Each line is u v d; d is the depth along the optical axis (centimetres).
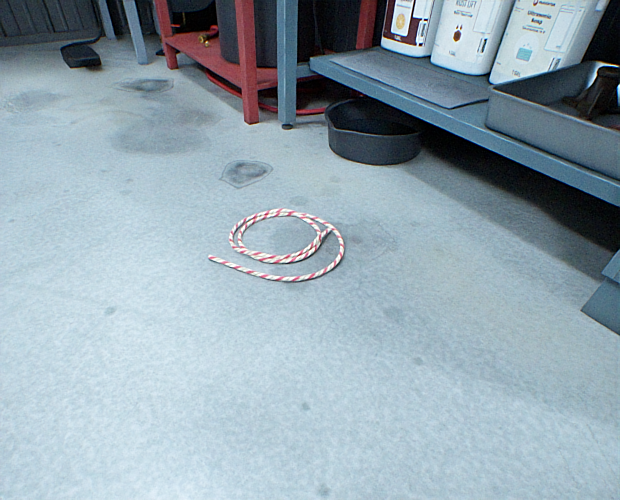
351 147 112.6
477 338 69.4
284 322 71.6
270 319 72.0
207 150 120.1
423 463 53.9
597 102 86.0
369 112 130.1
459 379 63.5
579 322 72.4
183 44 160.2
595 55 99.0
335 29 167.4
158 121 135.4
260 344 68.0
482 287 78.7
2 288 77.0
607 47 96.5
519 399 61.0
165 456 54.2
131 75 169.8
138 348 67.1
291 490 51.3
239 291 77.1
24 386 61.7
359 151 112.4
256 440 56.0
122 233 90.0
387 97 100.3
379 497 50.8
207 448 55.1
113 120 135.6
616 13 92.8
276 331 70.1
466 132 85.8
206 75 168.7
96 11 197.4
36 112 139.5
